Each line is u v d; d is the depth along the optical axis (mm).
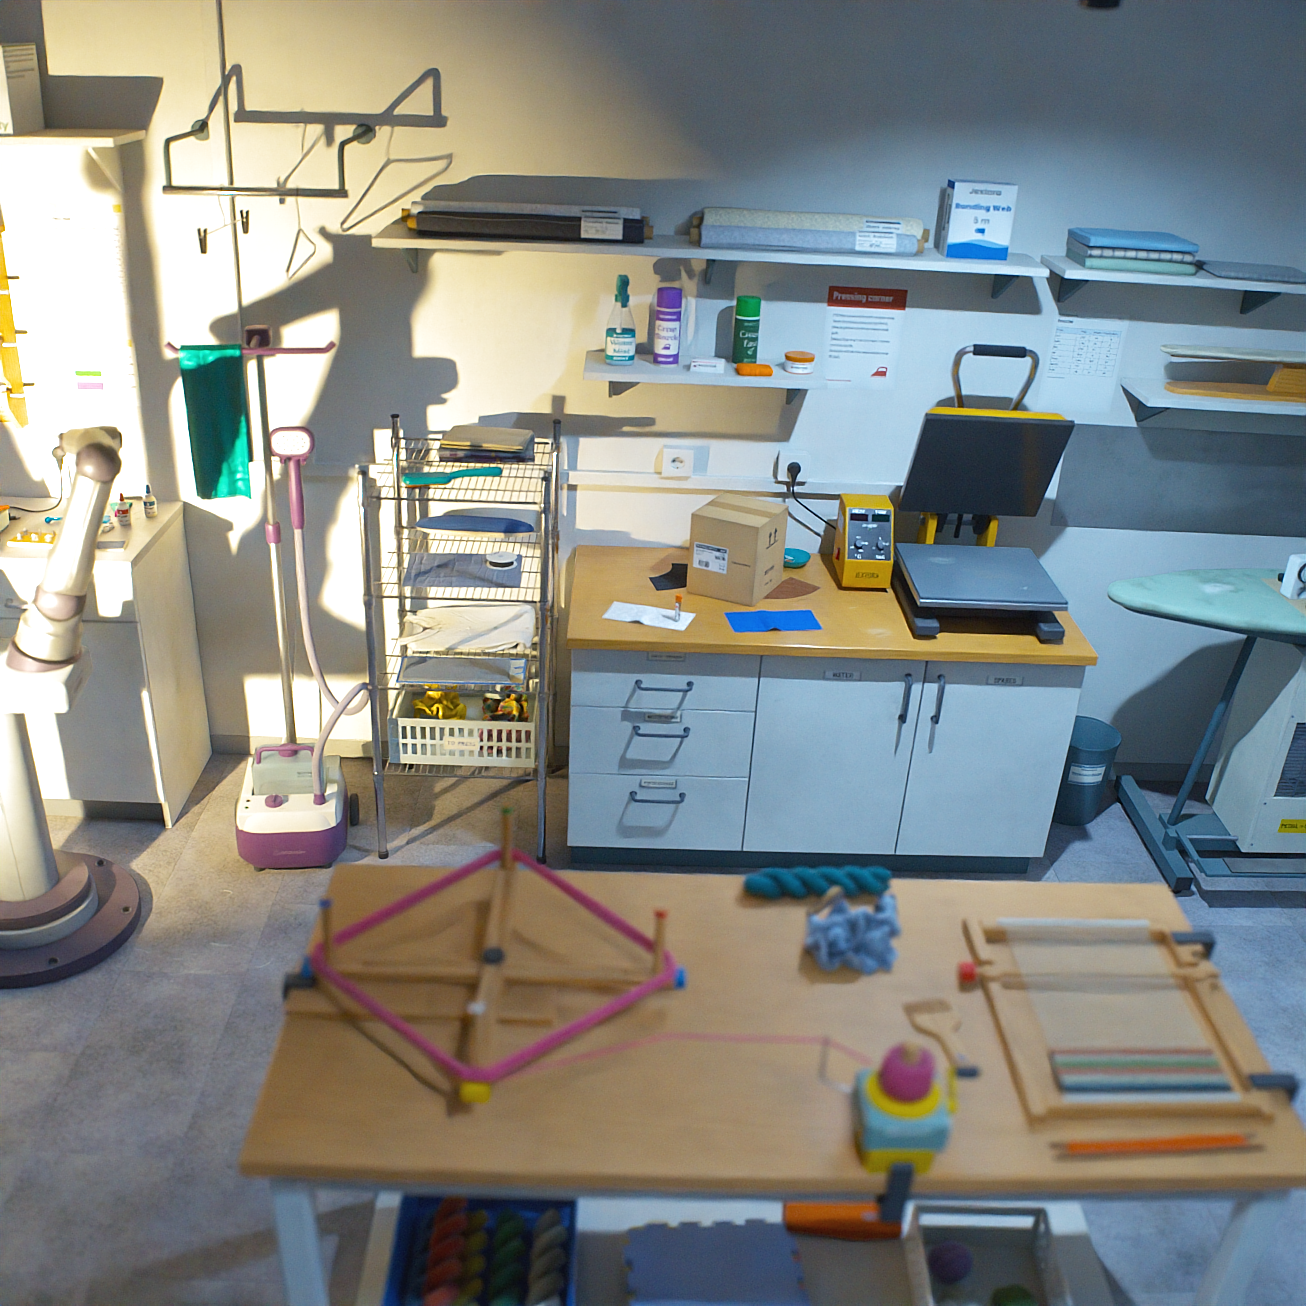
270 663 4120
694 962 2135
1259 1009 3346
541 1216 2416
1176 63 3334
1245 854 3990
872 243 3349
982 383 3734
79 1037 3072
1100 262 3374
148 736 3700
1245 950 3566
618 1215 2486
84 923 3378
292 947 3416
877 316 3641
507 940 2044
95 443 2855
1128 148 3435
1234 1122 1851
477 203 3404
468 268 3566
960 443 3469
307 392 3719
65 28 3256
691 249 3327
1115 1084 1872
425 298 3602
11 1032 3070
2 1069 2961
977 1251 2431
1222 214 3517
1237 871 3652
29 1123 2822
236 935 3447
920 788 3632
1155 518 3930
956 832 3703
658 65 3330
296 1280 1869
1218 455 3838
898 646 3409
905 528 3939
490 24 3278
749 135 3414
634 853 3803
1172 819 3935
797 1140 1800
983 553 3693
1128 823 4125
